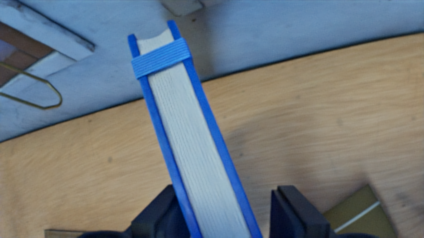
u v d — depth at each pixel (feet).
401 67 0.668
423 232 0.526
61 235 1.051
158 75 0.279
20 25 0.531
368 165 0.661
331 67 0.768
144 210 0.207
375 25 0.665
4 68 0.713
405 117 0.638
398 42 0.684
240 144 0.840
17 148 1.451
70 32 0.627
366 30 0.692
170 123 0.262
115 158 1.053
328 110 0.745
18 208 1.328
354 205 0.638
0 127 1.320
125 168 1.018
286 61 0.839
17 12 0.487
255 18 0.651
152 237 0.180
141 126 1.030
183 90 0.272
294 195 0.247
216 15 0.634
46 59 0.698
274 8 0.614
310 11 0.624
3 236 1.392
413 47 0.658
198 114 0.263
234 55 0.819
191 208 0.231
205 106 0.258
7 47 0.674
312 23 0.671
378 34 0.708
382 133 0.661
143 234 0.180
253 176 0.798
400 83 0.662
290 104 0.800
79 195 1.102
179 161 0.250
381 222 0.592
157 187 0.935
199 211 0.235
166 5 0.546
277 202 0.254
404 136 0.629
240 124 0.856
